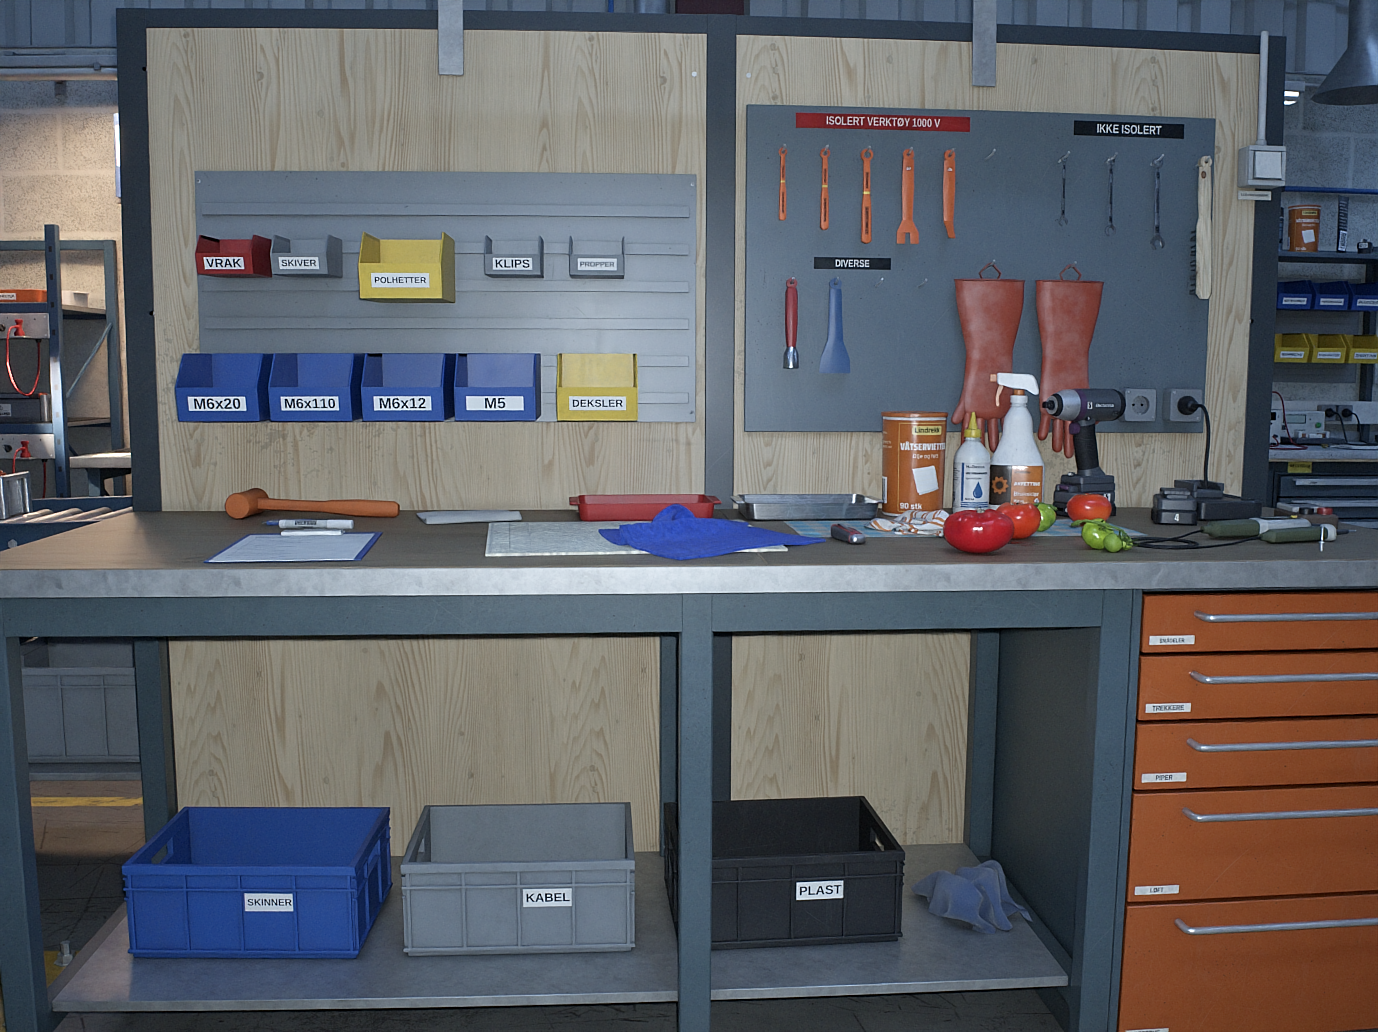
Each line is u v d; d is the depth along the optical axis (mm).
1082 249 2570
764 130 2496
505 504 2563
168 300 2467
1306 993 2038
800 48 2496
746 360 2548
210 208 2437
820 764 2676
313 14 2421
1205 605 1943
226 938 2107
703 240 2528
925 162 2527
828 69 2505
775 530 2238
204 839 2374
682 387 2554
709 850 1933
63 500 3135
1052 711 2288
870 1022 2261
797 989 2035
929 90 2524
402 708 2598
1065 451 2579
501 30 2451
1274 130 2582
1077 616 1931
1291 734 1980
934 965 2109
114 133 4697
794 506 2376
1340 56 5445
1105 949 2001
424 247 2471
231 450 2510
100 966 2072
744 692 2645
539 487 2564
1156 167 2527
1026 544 2065
